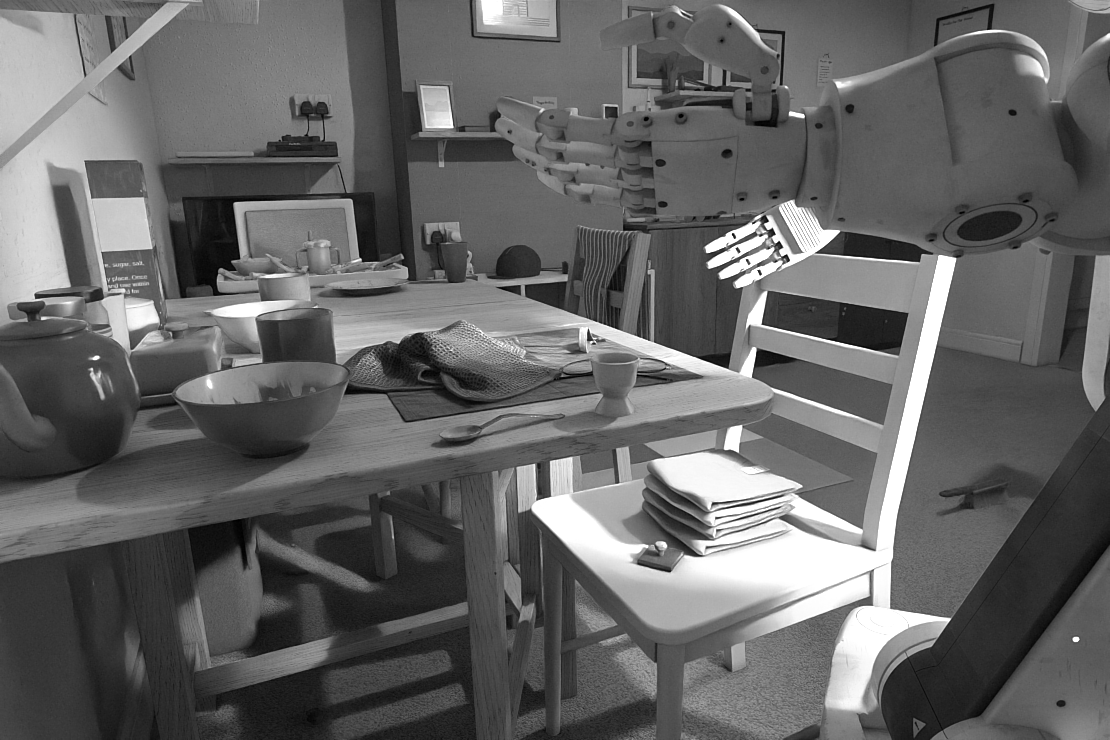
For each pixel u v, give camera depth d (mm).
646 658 1460
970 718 658
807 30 3813
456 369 812
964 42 355
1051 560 642
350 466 585
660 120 367
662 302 3311
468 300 1473
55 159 1217
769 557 977
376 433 664
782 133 361
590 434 656
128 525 514
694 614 851
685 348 3421
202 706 1329
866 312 3927
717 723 1277
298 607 1678
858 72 4009
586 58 3045
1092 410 2927
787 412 1151
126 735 1140
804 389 3347
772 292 3559
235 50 2778
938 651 742
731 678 1393
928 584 1698
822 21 3838
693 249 3316
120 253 1173
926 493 2194
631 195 419
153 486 555
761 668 1419
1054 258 3496
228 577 1476
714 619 843
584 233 1854
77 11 963
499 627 850
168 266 2552
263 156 2898
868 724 858
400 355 893
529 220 3102
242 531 1510
